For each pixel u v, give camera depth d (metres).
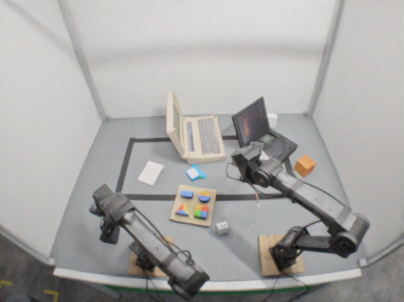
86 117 1.260
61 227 0.960
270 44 1.095
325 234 0.878
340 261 0.792
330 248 0.521
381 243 0.708
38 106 0.847
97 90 1.319
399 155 0.639
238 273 0.807
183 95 1.348
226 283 0.787
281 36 1.058
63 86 1.021
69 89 1.075
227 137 1.299
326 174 1.085
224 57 1.163
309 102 1.347
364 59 0.795
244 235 0.911
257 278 0.788
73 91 1.113
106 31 1.052
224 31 1.058
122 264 0.847
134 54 1.154
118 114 1.457
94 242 0.912
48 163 0.918
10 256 1.653
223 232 0.915
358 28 0.799
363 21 0.756
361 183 0.870
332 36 1.007
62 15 0.946
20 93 0.737
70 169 1.093
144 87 1.309
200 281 0.529
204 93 1.335
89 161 1.234
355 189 0.915
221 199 1.034
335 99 1.077
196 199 1.024
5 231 0.617
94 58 1.162
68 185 1.068
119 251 0.885
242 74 1.234
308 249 0.630
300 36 1.048
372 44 0.728
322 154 1.175
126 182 1.125
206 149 1.188
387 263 1.460
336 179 1.060
